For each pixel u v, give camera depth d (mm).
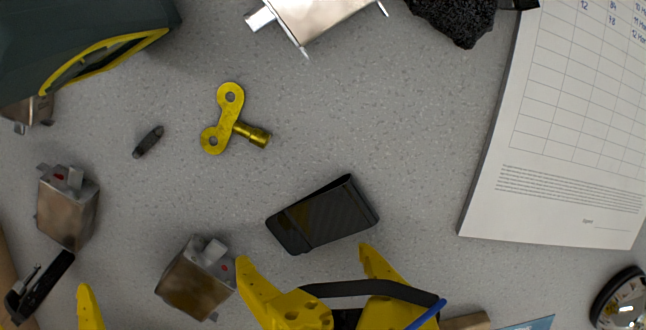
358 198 243
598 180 246
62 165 249
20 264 290
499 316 305
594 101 222
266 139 230
